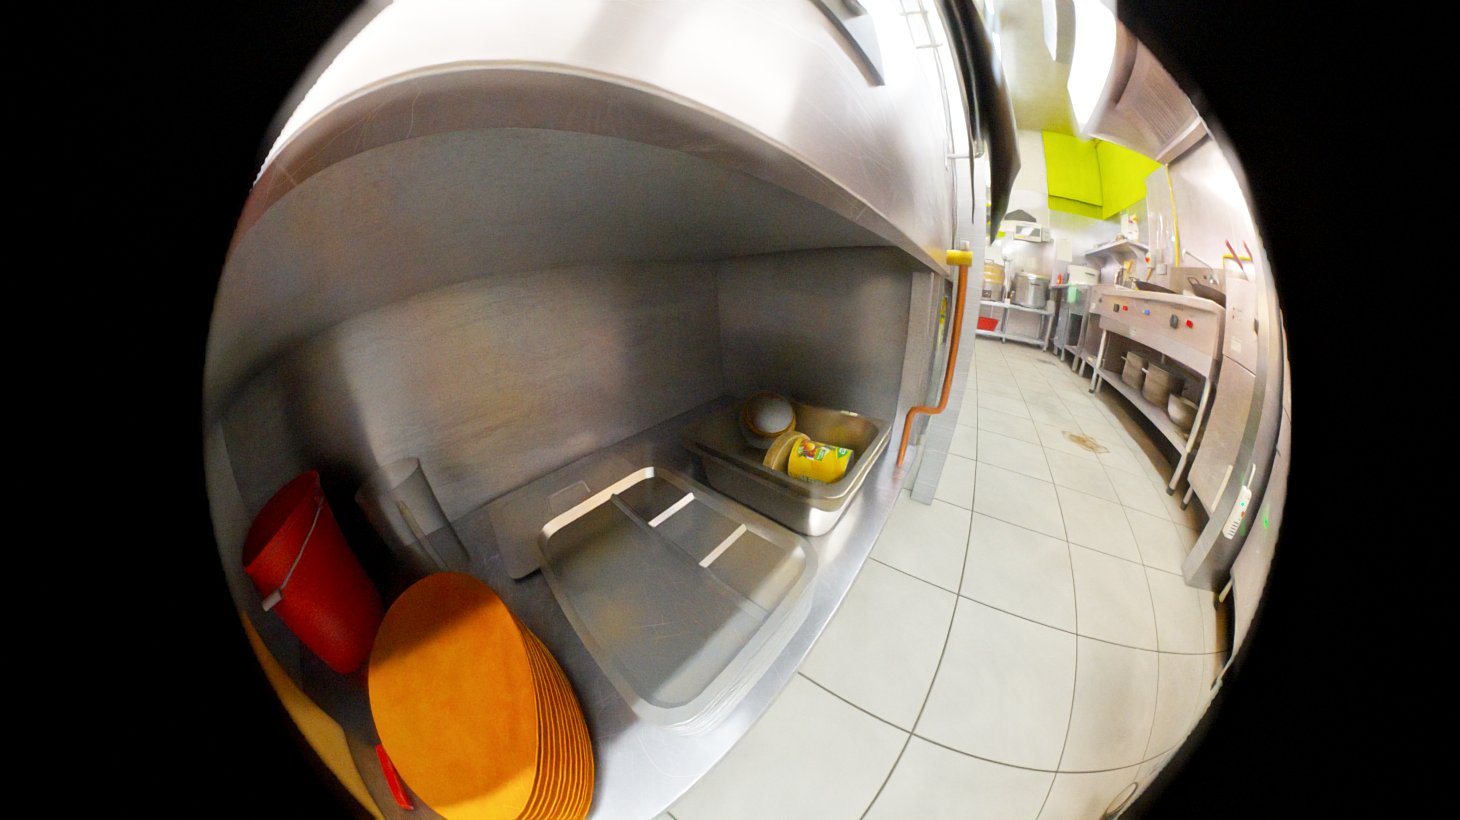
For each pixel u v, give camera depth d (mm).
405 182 61
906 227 158
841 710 322
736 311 889
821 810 185
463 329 419
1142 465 638
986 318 3234
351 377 255
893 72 105
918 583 514
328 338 199
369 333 270
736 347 944
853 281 630
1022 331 2998
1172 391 604
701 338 909
